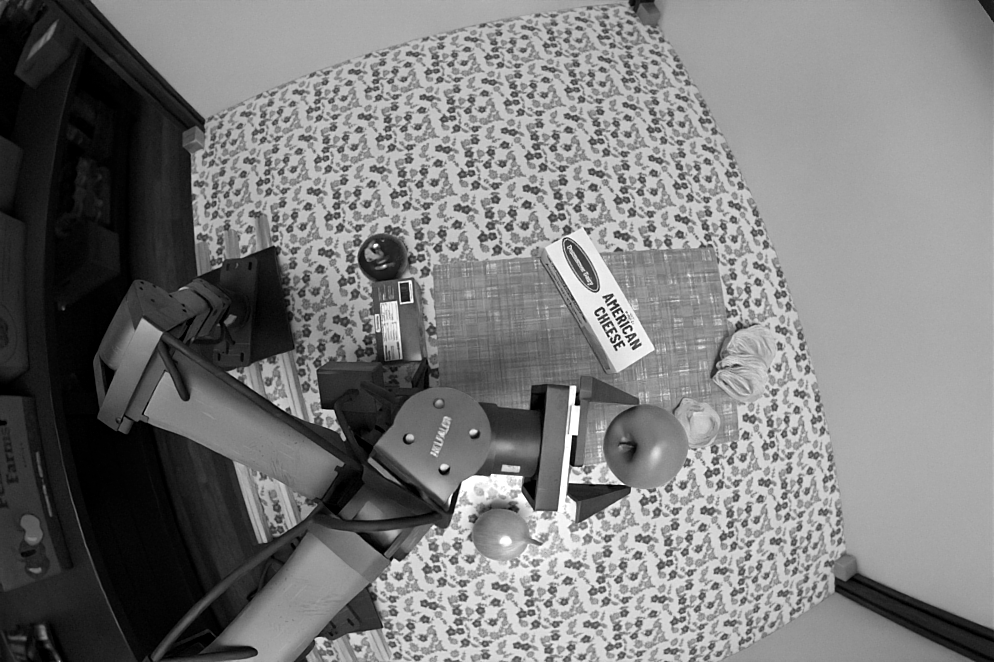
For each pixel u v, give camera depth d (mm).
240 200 719
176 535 1354
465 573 626
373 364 444
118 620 681
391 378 672
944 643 277
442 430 250
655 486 357
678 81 755
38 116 899
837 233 533
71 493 725
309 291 693
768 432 655
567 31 772
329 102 748
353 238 706
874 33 321
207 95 690
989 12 132
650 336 679
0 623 615
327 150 732
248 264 663
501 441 318
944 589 335
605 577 623
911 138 339
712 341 677
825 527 625
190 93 662
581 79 753
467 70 756
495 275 694
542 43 767
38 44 814
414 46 767
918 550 414
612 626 609
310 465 337
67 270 1228
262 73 704
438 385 670
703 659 593
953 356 352
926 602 371
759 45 538
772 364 672
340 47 721
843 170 480
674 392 666
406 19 706
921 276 390
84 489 1295
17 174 850
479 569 627
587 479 648
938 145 300
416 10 691
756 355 606
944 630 287
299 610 243
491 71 755
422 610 616
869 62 353
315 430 358
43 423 746
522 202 714
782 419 658
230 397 298
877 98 368
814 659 463
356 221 710
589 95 747
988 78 186
